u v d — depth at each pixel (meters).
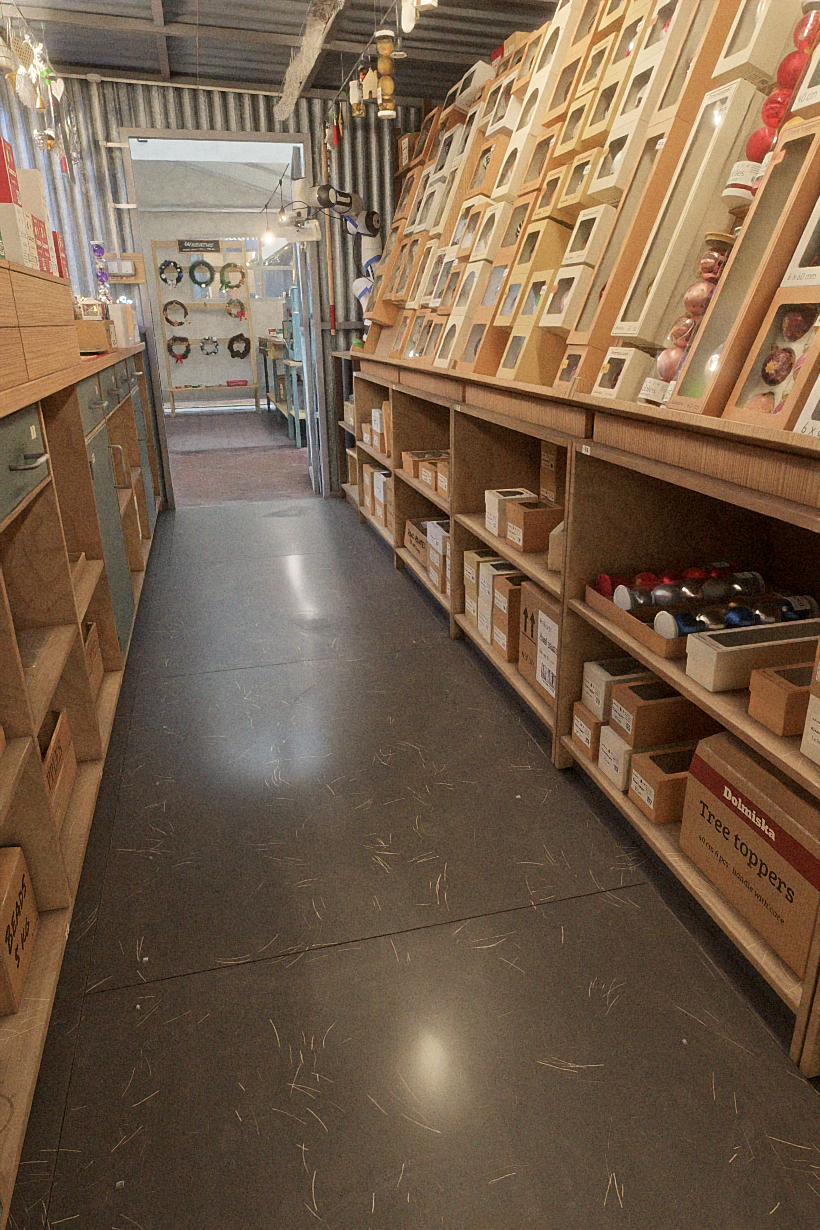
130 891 1.541
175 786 1.888
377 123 4.314
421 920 1.453
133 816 1.776
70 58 3.762
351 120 4.280
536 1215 0.973
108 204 4.062
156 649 2.684
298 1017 1.255
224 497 5.029
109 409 2.690
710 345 1.307
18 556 1.634
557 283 1.832
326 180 4.184
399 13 3.186
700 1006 1.261
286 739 2.090
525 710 2.208
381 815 1.762
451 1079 1.148
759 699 1.218
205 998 1.294
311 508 4.656
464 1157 1.041
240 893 1.530
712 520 1.792
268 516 4.485
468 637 2.667
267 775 1.926
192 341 9.437
